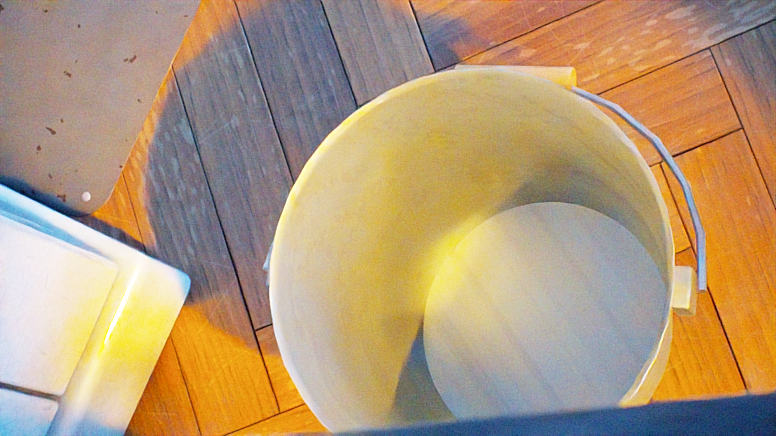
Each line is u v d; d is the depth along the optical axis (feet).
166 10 4.747
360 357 3.926
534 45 4.429
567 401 4.182
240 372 4.482
